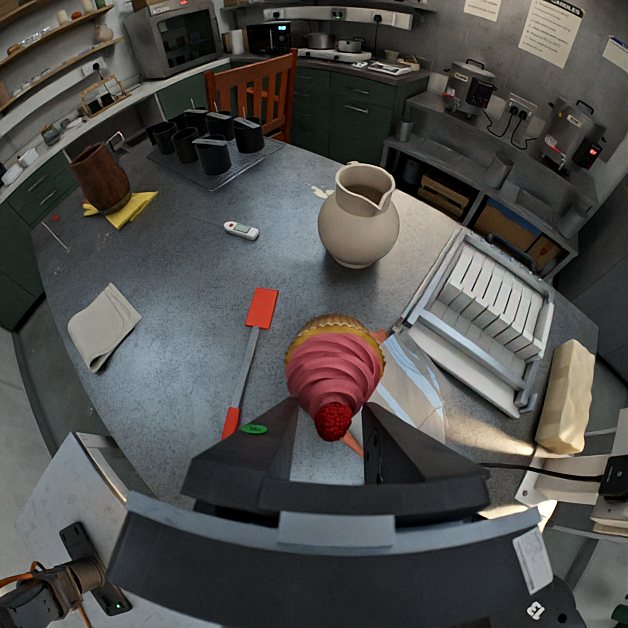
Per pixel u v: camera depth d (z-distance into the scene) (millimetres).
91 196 501
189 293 470
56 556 211
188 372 399
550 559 667
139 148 789
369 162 1708
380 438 98
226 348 419
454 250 458
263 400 379
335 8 1118
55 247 562
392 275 480
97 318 440
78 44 894
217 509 58
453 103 1170
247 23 1676
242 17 1631
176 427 356
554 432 277
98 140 1587
